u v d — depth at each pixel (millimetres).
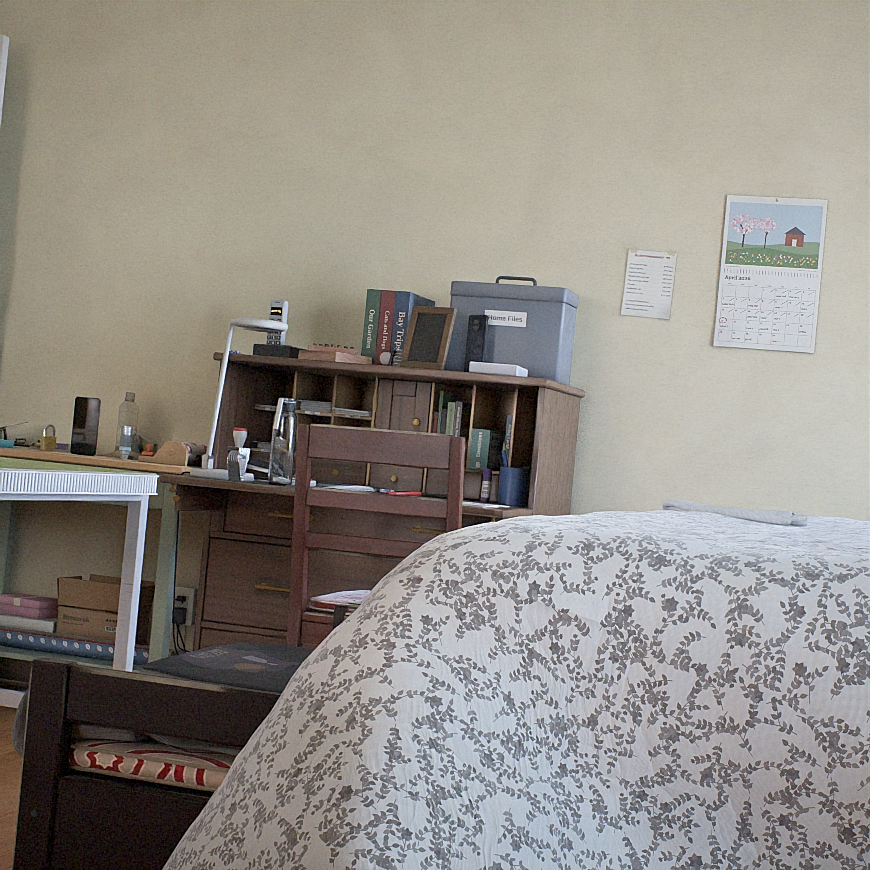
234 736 1928
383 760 1331
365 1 5108
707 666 1370
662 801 1374
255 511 4597
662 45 4848
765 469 4722
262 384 4906
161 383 5249
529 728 1386
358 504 3983
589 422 4867
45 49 5408
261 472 4848
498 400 4899
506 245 4956
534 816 1337
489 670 1396
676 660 1377
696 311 4792
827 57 4716
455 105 5016
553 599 1412
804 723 1341
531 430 4848
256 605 4586
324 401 5049
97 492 3529
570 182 4909
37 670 1996
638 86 4863
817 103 4719
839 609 1359
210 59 5244
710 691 1367
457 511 3899
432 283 5015
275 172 5169
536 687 1396
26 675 5325
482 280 4972
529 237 4937
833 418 4675
